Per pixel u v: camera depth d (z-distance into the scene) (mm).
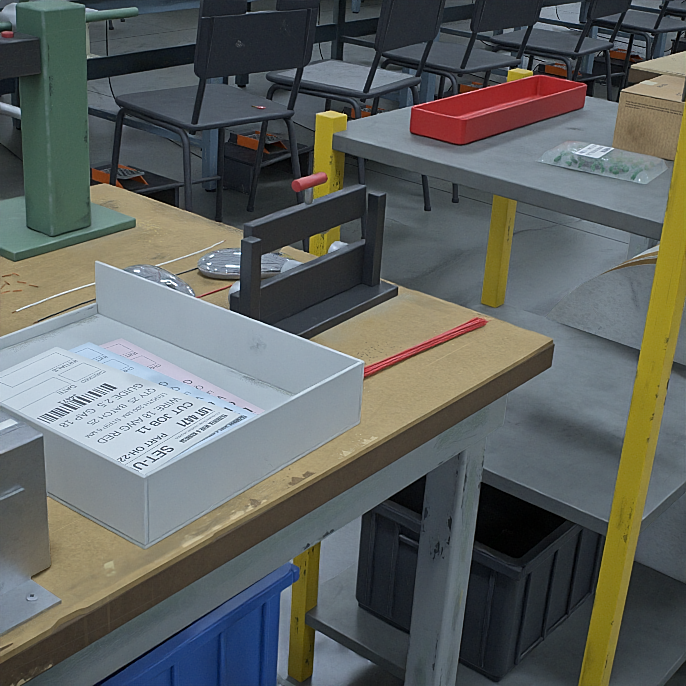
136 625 865
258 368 1063
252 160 4163
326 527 1033
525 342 1191
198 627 1279
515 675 1721
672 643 1810
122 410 994
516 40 4719
